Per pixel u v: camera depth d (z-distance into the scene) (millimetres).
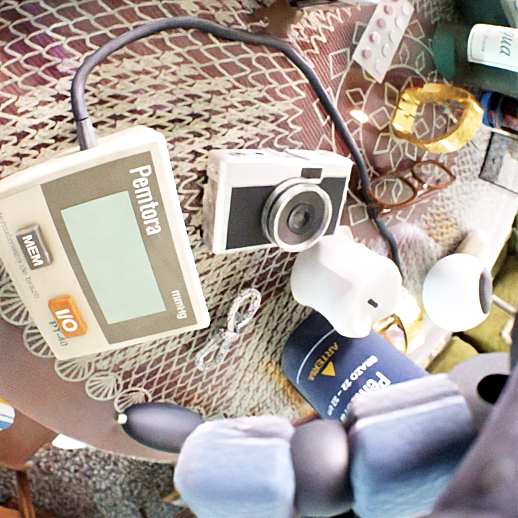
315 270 303
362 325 300
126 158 166
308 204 243
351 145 288
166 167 175
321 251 307
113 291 201
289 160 244
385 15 253
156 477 1573
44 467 1182
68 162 160
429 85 269
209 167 226
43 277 184
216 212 232
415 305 359
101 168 165
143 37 176
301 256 315
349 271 279
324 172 256
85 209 172
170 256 200
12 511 504
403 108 308
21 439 560
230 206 230
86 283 194
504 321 1385
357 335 298
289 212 240
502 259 1512
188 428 292
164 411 286
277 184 239
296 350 351
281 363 373
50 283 188
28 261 172
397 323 395
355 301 269
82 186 166
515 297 1406
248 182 229
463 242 480
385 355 308
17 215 162
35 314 195
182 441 285
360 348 318
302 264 313
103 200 173
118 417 264
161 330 225
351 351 318
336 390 305
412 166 346
